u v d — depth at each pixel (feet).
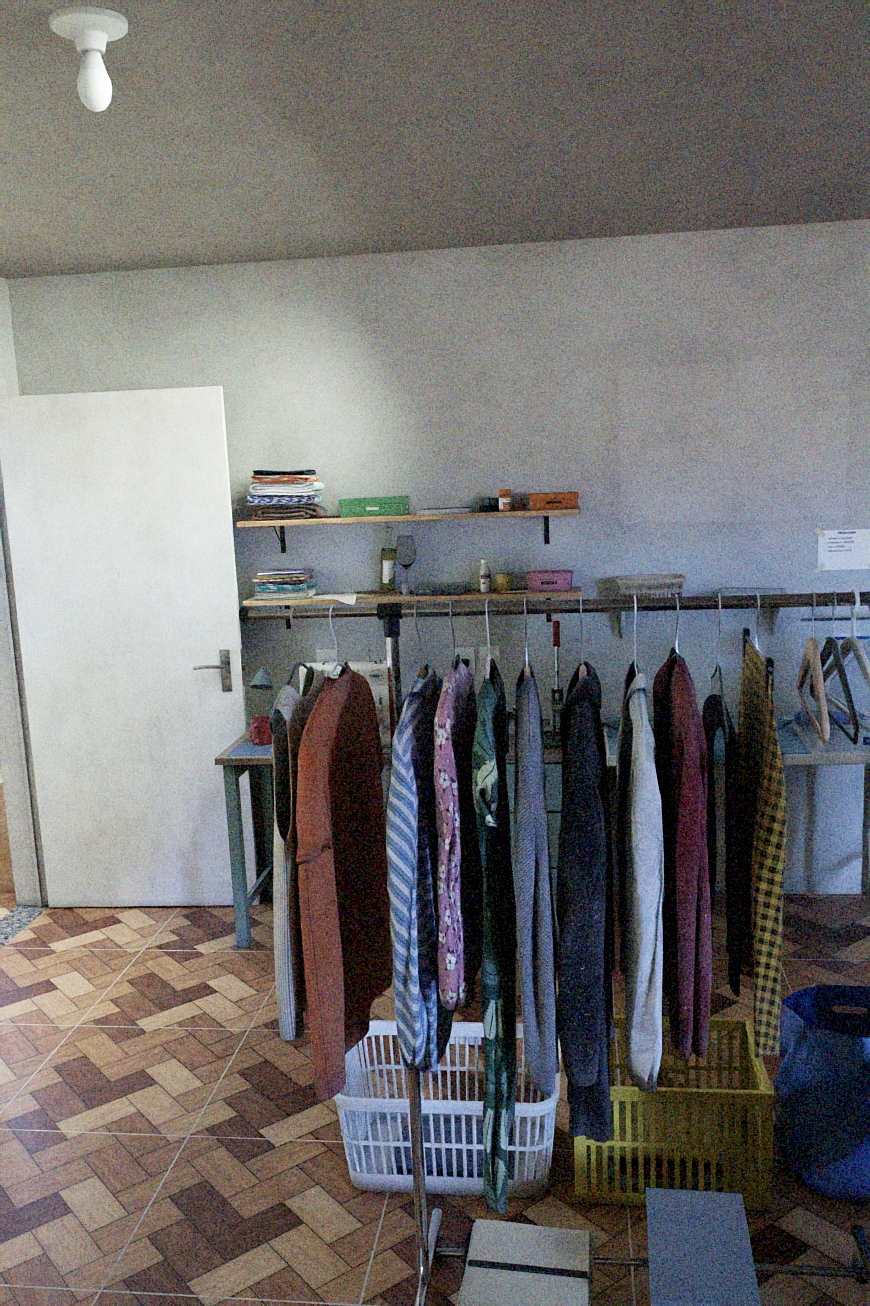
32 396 14.345
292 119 8.582
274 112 8.394
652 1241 7.447
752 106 8.770
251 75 7.584
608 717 14.806
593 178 10.836
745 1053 9.731
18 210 11.096
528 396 14.276
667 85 8.175
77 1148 10.007
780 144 9.912
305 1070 11.132
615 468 14.297
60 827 15.358
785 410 13.913
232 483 14.963
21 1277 8.420
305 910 6.543
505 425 14.376
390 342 14.375
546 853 6.262
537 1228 8.048
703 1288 7.010
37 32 6.692
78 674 14.953
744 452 14.063
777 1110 9.260
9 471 14.539
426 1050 6.840
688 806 6.094
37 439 14.438
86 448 14.410
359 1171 9.212
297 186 10.637
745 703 7.220
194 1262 8.498
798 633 14.373
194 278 14.546
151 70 7.406
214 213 11.600
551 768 13.067
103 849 15.368
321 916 6.623
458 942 6.687
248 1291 8.174
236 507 15.014
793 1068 8.887
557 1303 7.306
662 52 7.493
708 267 13.732
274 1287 8.202
